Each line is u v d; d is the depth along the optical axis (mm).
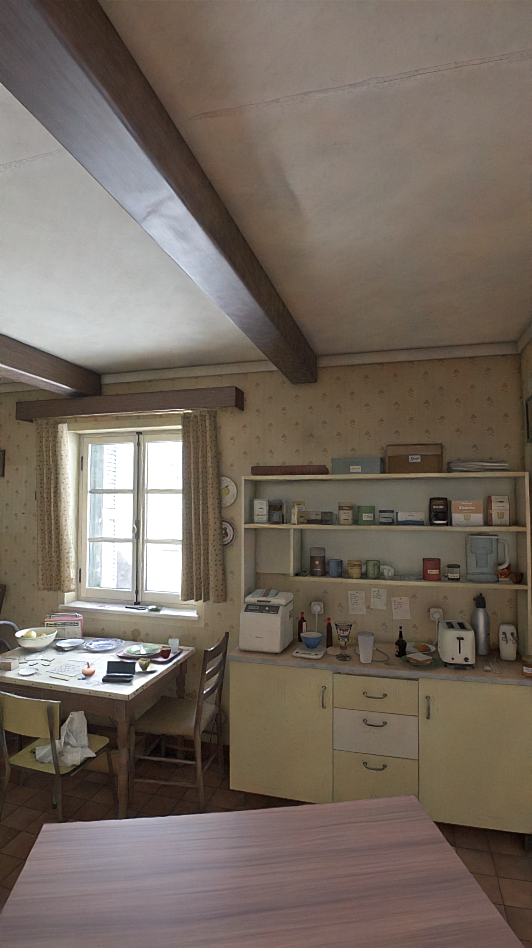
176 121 1120
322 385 3025
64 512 3382
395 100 1056
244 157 1247
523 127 1125
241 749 2576
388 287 2036
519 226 1556
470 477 2662
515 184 1342
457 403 2800
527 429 2560
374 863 686
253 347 2857
